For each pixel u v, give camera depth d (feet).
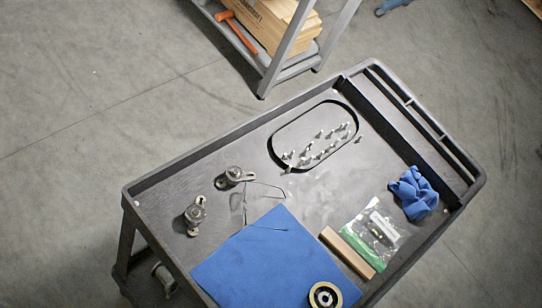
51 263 6.246
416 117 6.030
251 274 4.363
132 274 5.970
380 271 4.787
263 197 4.857
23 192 6.654
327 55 9.434
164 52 8.942
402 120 5.917
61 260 6.318
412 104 6.088
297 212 4.880
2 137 6.997
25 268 6.076
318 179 5.182
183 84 8.663
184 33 9.364
